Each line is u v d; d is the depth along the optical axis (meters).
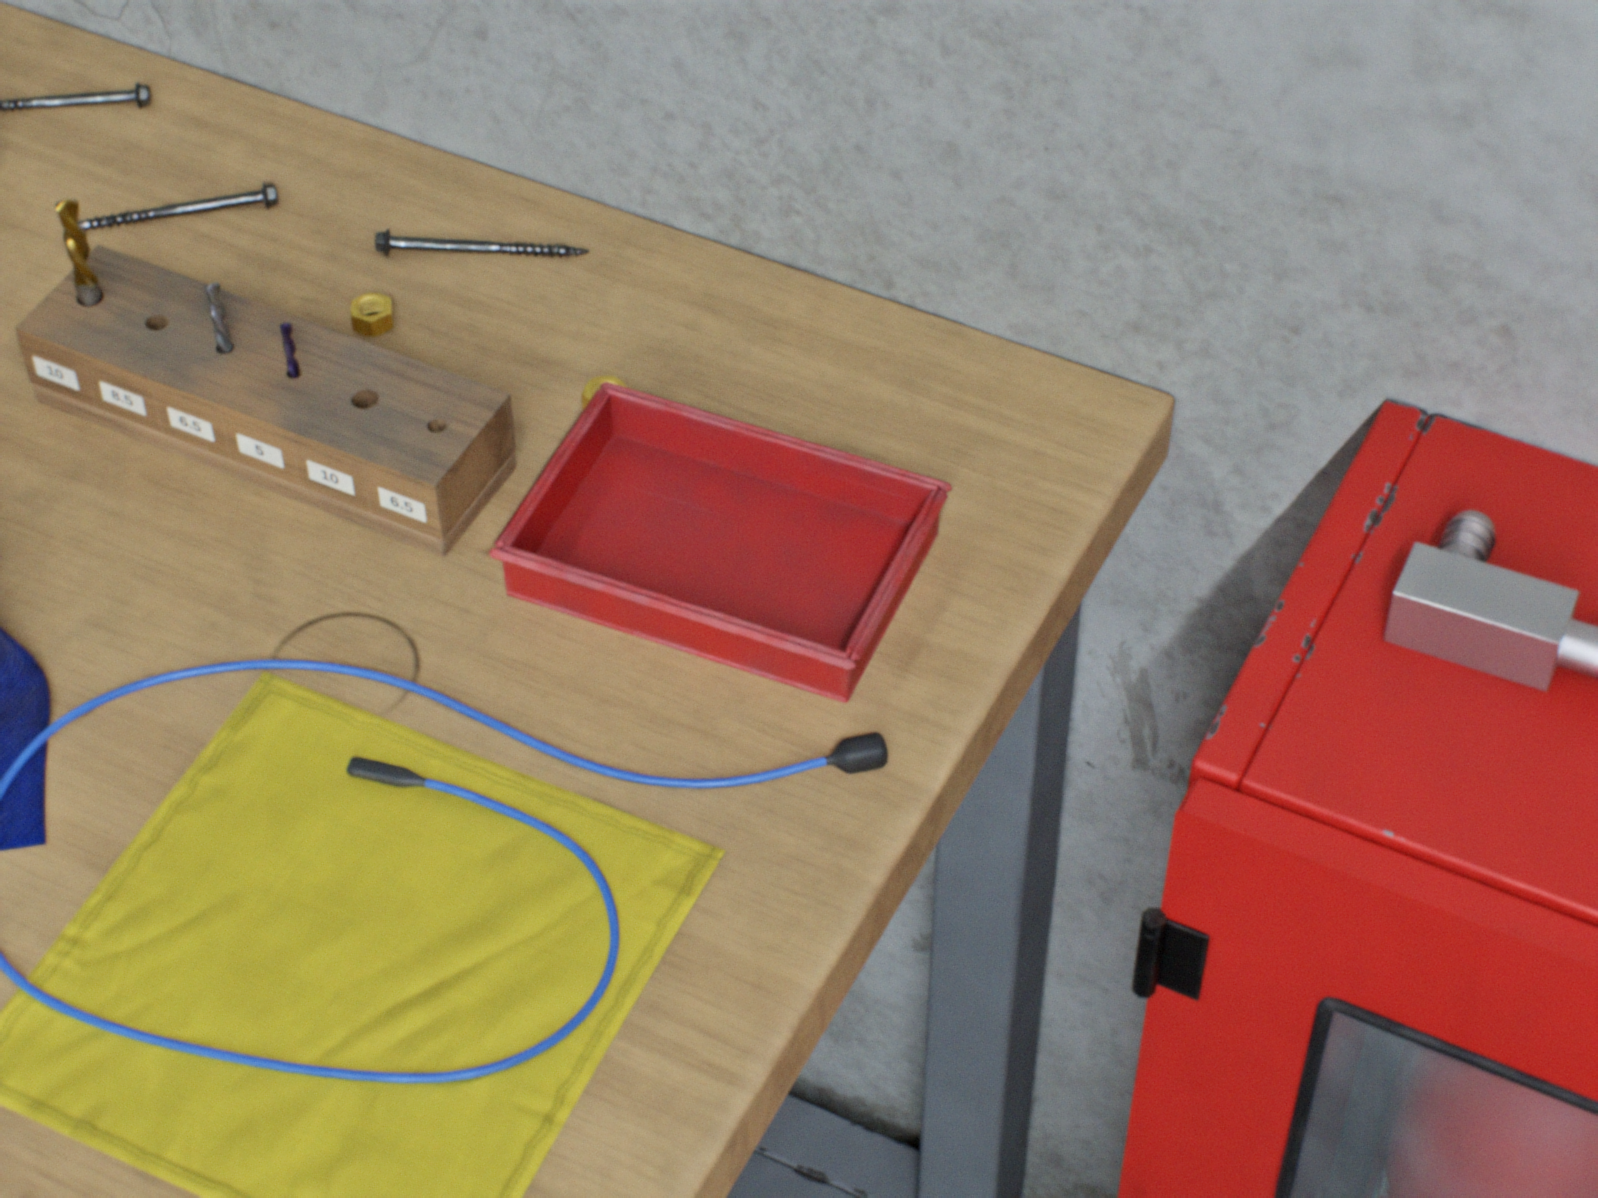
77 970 1.099
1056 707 1.436
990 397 1.301
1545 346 1.188
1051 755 1.463
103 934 1.110
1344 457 1.282
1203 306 1.260
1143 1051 1.224
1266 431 1.293
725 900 1.119
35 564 1.238
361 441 1.222
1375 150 1.161
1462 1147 1.295
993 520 1.251
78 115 1.436
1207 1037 1.196
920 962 1.714
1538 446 1.226
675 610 1.179
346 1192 1.035
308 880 1.126
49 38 1.477
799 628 1.207
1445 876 1.081
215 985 1.094
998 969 1.570
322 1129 1.052
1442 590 1.131
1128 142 1.217
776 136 1.310
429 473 1.209
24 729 1.175
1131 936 1.599
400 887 1.124
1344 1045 1.552
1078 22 1.186
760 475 1.261
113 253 1.301
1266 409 1.284
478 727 1.177
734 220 1.359
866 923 1.124
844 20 1.244
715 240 1.374
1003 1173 1.736
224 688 1.192
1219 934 1.144
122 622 1.216
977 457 1.276
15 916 1.117
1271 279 1.232
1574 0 1.073
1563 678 1.138
